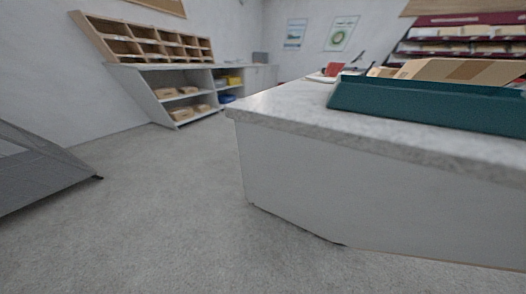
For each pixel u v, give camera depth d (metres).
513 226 0.168
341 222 0.417
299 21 2.594
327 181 0.273
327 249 0.665
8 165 0.867
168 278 0.554
